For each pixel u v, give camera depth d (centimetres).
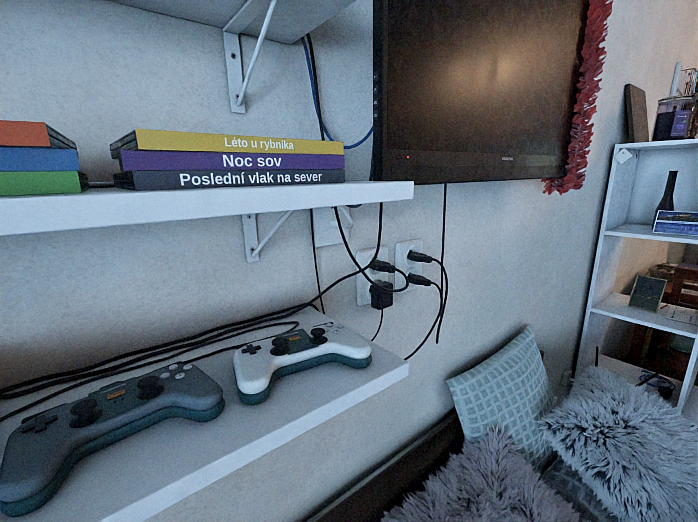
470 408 88.9
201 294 47.8
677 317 143.4
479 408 89.2
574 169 87.5
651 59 152.9
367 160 61.9
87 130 36.8
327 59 53.0
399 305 75.6
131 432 29.2
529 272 115.2
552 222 119.2
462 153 59.8
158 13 38.7
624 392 93.5
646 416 85.7
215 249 47.9
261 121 48.4
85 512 22.8
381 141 47.8
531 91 70.3
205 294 48.2
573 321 155.6
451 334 91.6
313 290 59.9
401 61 47.0
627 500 76.6
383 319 73.1
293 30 43.9
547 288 128.1
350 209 61.6
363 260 64.7
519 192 100.0
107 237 39.8
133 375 38.6
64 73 34.8
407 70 48.1
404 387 82.8
